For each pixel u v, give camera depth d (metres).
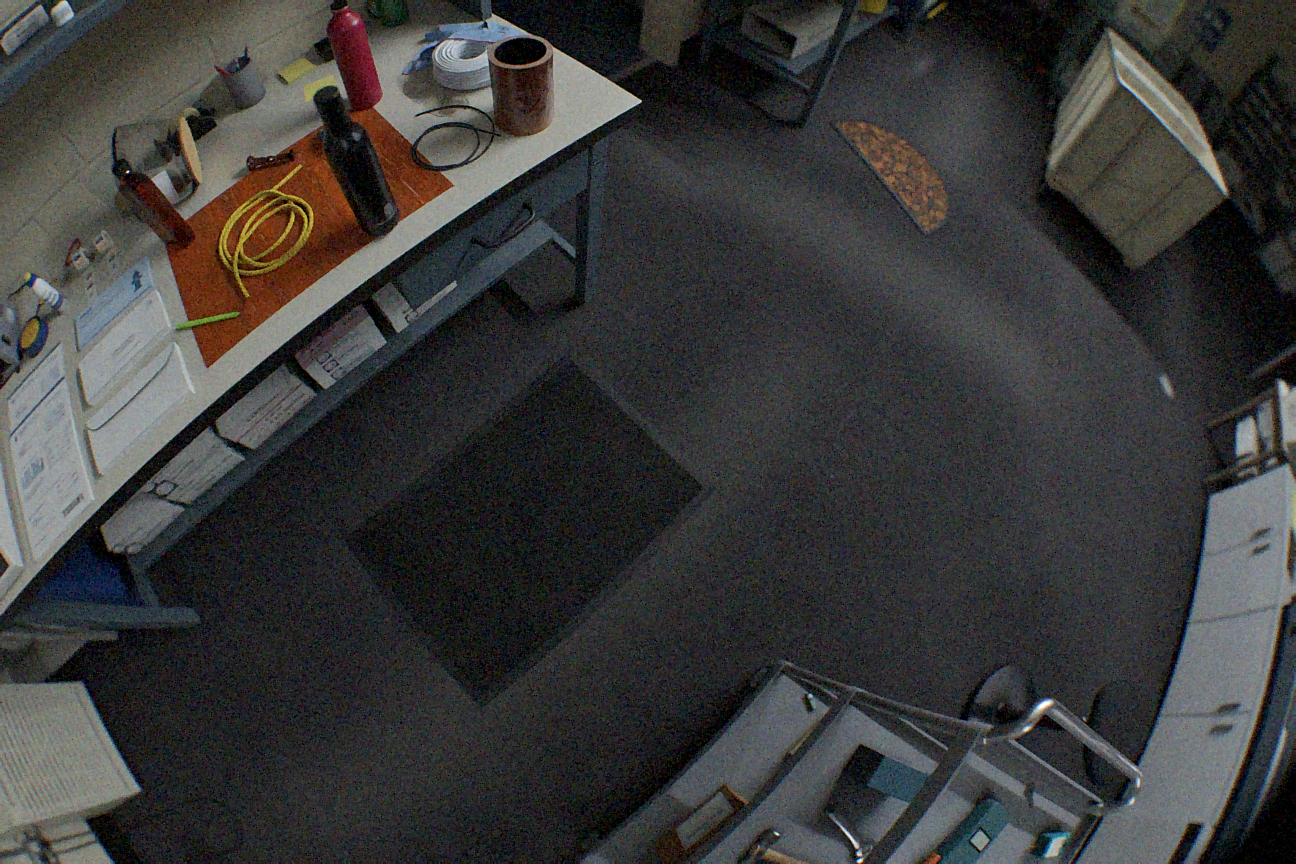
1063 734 0.795
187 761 0.724
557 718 0.995
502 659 1.065
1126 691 0.493
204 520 1.156
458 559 1.196
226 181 0.810
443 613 1.116
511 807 0.843
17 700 0.411
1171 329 1.723
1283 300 2.095
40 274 0.673
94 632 0.783
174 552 1.083
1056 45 3.432
